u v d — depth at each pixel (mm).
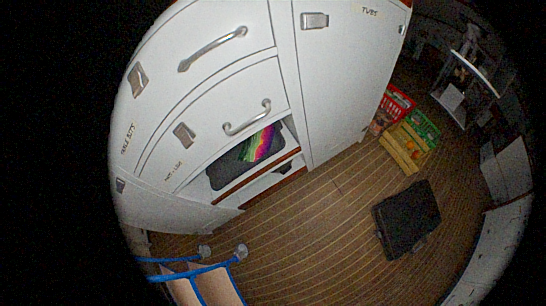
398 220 527
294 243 578
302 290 424
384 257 520
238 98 175
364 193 720
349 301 374
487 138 1116
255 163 408
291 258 532
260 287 400
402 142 886
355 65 270
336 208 680
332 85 294
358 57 249
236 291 219
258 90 190
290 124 452
